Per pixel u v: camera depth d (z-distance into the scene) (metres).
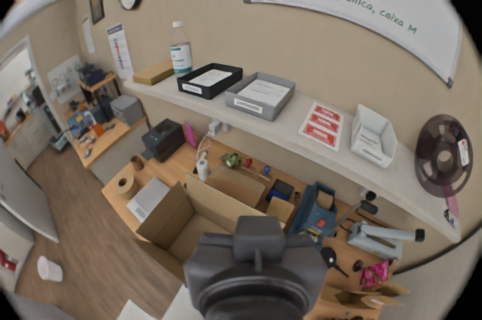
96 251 1.108
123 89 1.157
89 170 1.775
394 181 0.240
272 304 0.054
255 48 0.442
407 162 0.275
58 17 0.620
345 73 0.340
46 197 1.351
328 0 0.226
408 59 0.190
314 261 0.084
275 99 0.379
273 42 0.399
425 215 0.176
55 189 1.497
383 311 0.424
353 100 0.373
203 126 0.862
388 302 0.213
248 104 0.350
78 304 0.632
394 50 0.207
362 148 0.274
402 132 0.312
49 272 0.598
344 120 0.371
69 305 0.563
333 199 0.537
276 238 0.089
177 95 0.433
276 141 0.335
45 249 0.883
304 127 0.340
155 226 0.405
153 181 0.667
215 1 0.376
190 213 0.577
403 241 0.492
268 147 0.699
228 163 0.753
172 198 0.441
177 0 0.418
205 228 0.566
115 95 1.362
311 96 0.445
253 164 0.770
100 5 0.566
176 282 1.056
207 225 0.574
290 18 0.322
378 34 0.211
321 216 0.443
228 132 0.782
